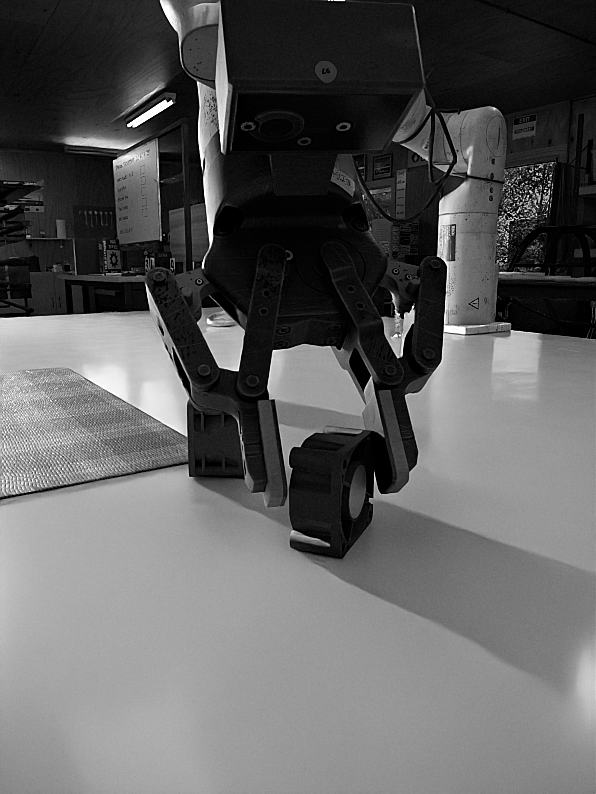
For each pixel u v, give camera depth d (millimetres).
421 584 199
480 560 215
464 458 330
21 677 153
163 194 9428
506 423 402
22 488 283
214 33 230
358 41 191
